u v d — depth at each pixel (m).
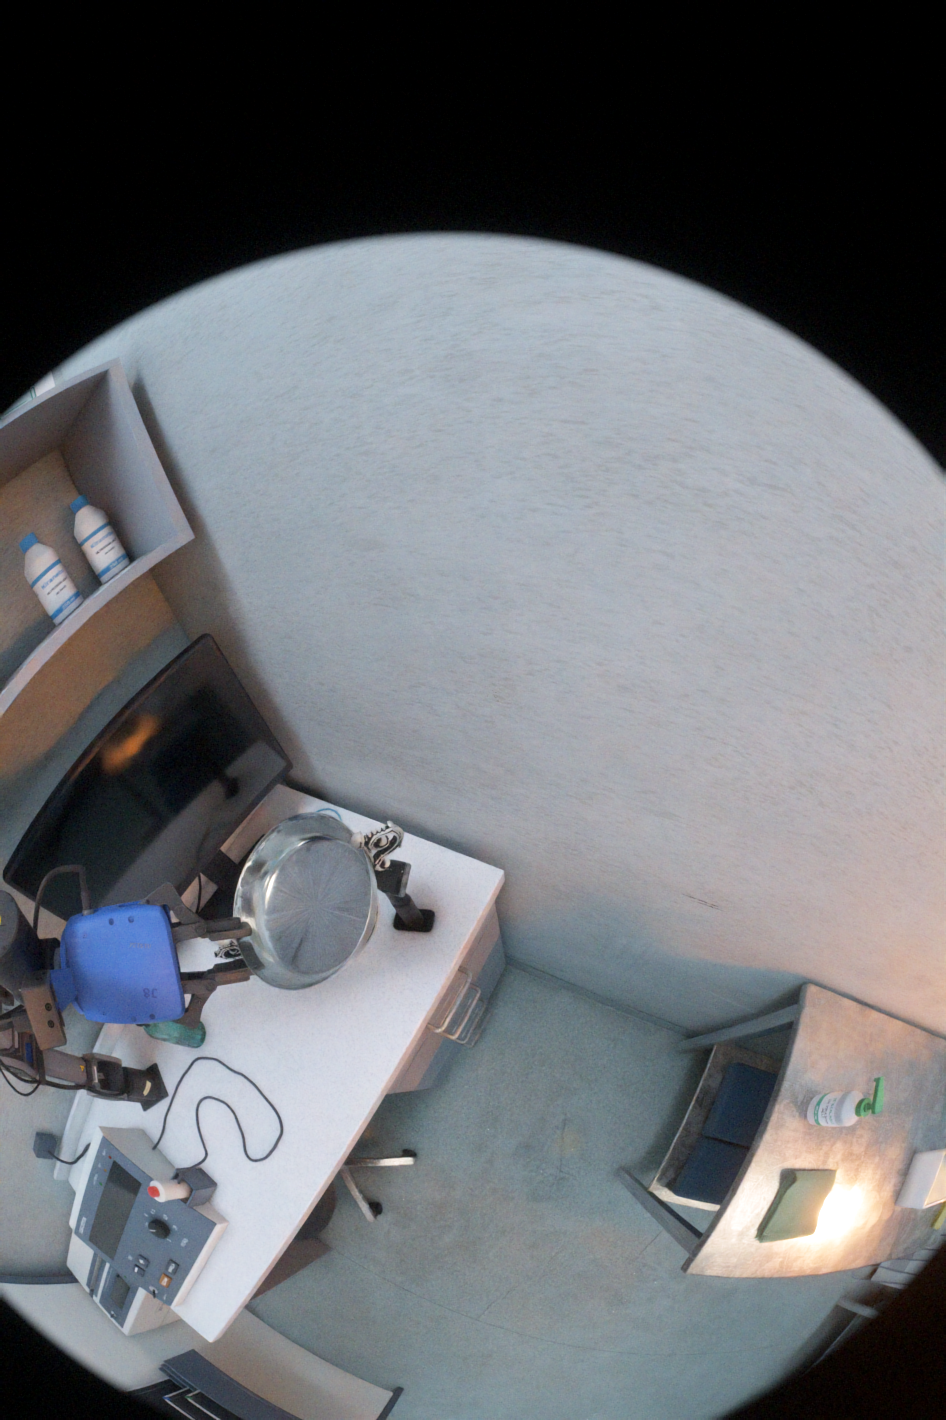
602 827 0.535
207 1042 0.654
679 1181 0.702
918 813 0.199
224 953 0.341
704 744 0.335
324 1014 0.656
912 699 0.144
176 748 0.515
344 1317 0.773
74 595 0.296
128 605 0.457
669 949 0.729
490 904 0.733
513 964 1.407
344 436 0.205
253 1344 0.518
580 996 1.338
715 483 0.138
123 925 0.251
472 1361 0.608
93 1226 0.327
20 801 0.405
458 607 0.348
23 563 0.228
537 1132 1.132
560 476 0.192
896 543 0.070
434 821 0.776
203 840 0.634
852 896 0.338
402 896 0.563
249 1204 0.484
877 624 0.131
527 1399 0.410
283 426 0.198
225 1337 0.483
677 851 0.487
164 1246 0.372
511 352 0.103
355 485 0.255
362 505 0.274
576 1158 1.059
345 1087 0.588
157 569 0.445
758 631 0.213
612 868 0.605
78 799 0.404
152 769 0.495
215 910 0.782
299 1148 0.540
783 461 0.089
